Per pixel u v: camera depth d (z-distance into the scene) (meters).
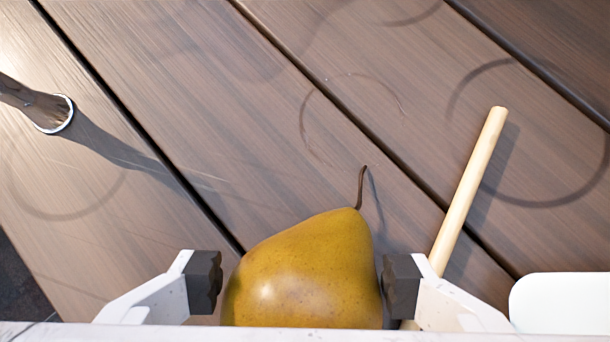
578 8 0.191
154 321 0.103
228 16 0.204
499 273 0.162
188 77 0.197
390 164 0.178
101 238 0.178
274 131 0.186
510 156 0.175
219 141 0.186
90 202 0.182
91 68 0.214
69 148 0.190
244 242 0.173
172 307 0.108
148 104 0.194
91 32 0.208
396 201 0.173
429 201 0.172
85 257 0.176
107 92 0.199
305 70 0.196
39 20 0.212
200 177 0.182
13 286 1.025
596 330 0.143
